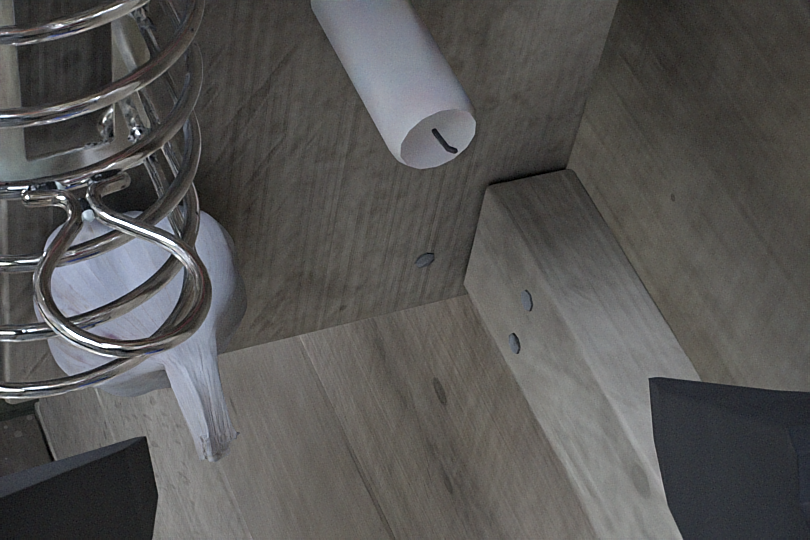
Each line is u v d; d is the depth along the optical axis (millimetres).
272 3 465
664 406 248
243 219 526
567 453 545
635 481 507
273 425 1147
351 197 539
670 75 617
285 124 502
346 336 985
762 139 573
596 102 669
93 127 473
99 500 243
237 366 1194
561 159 566
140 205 504
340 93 502
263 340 576
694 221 623
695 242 625
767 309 592
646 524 506
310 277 561
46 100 458
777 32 553
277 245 542
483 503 856
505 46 514
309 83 494
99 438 1687
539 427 780
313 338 1038
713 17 584
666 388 247
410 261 575
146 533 262
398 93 435
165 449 1442
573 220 554
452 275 591
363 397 981
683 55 606
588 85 543
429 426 900
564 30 519
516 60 521
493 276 567
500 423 818
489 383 820
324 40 483
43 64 448
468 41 506
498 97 531
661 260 650
